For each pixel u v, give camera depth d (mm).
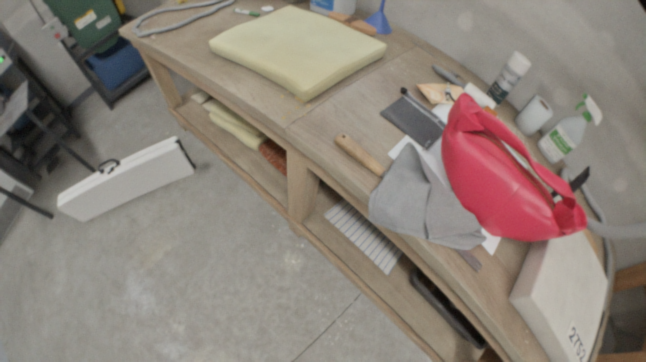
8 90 959
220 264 1302
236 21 689
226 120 1232
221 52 583
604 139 287
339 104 529
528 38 338
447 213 433
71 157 1619
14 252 1380
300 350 1155
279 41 559
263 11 710
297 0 707
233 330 1196
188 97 1389
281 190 1154
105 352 1158
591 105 243
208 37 659
